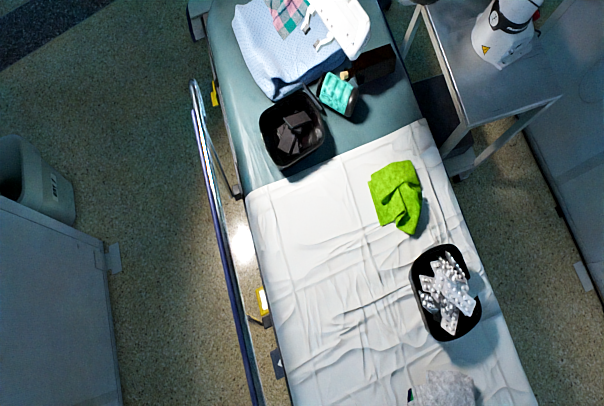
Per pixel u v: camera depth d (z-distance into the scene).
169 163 1.802
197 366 1.557
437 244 0.984
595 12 1.429
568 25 1.550
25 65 1.920
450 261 0.904
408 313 0.932
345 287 0.944
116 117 1.858
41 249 1.224
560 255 1.751
